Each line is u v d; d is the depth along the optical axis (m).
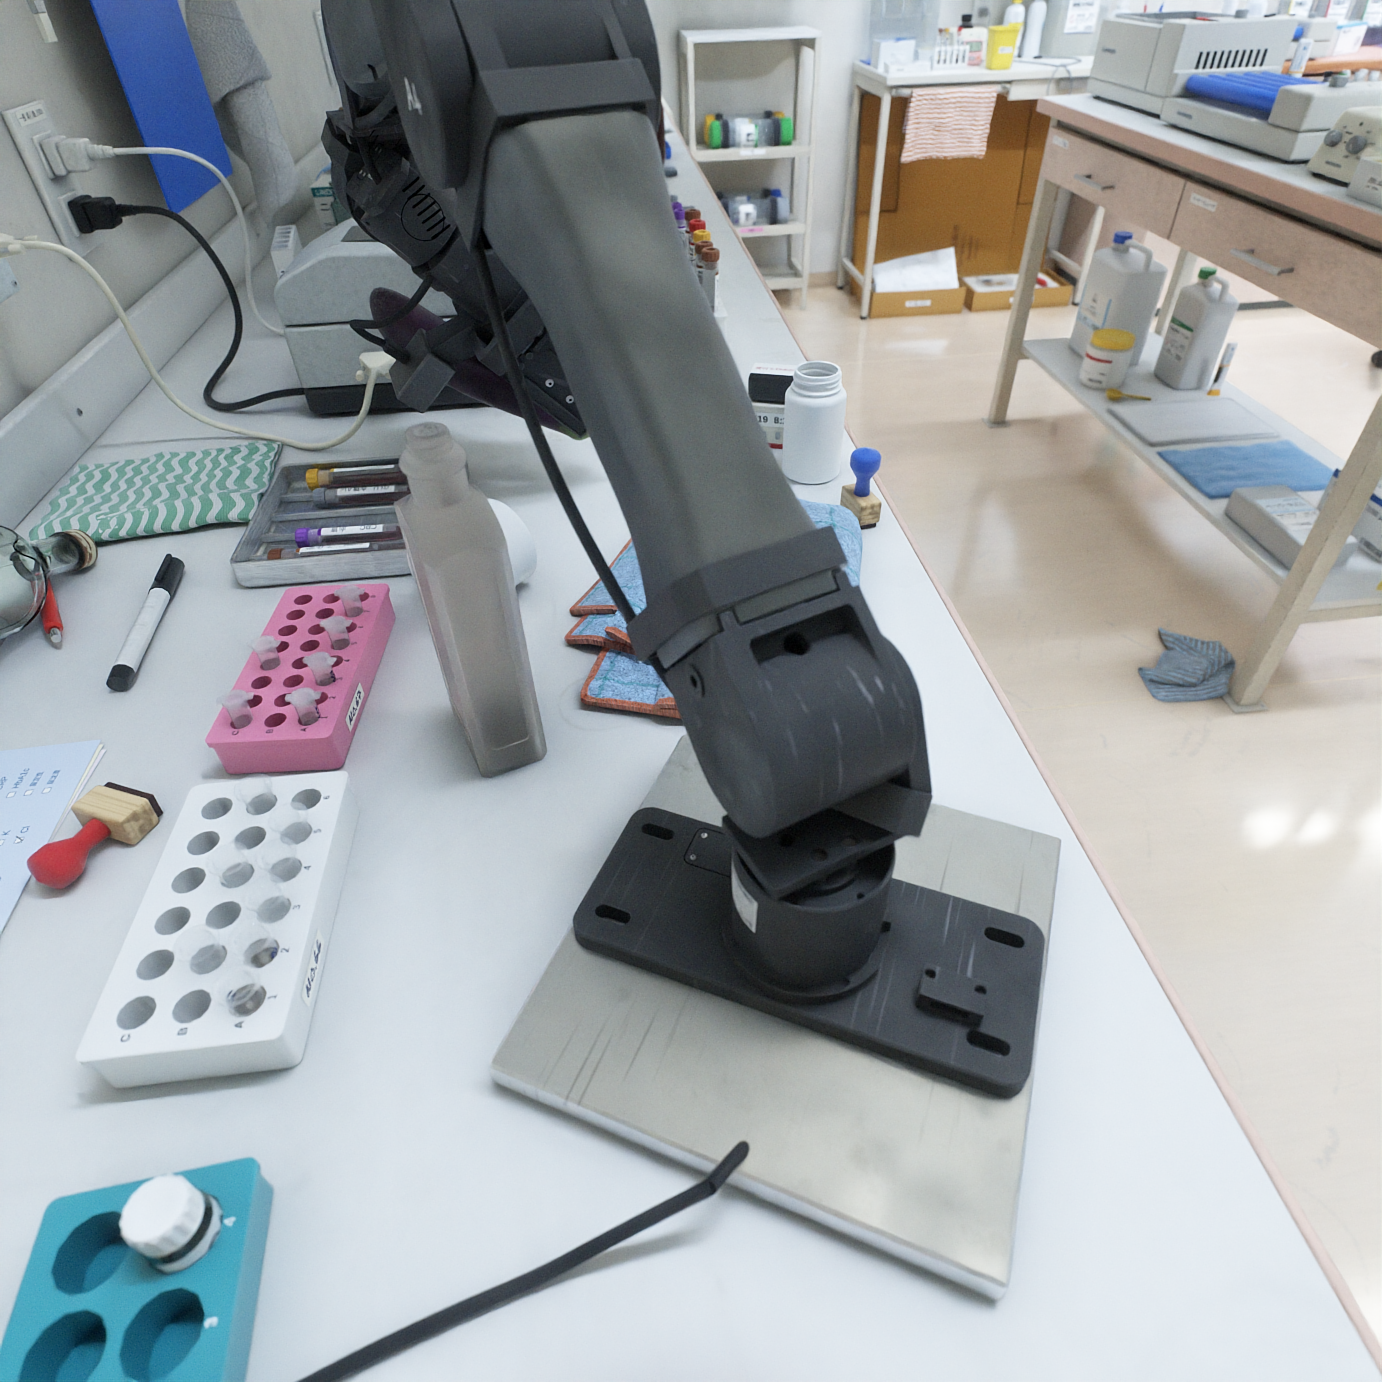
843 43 3.196
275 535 0.645
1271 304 3.398
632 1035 0.340
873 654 0.289
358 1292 0.290
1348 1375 0.268
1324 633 1.880
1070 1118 0.327
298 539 0.628
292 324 0.762
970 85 2.945
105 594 0.607
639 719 0.498
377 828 0.442
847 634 0.296
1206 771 1.586
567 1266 0.287
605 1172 0.317
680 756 0.453
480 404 0.836
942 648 0.540
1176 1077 0.337
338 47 0.451
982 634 1.906
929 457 2.539
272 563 0.595
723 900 0.374
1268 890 1.391
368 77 0.446
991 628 1.921
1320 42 2.829
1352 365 2.972
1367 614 1.590
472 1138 0.327
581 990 0.355
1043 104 2.162
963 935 0.358
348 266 0.736
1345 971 1.282
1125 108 2.016
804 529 0.293
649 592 0.310
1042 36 3.251
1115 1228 0.299
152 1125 0.333
